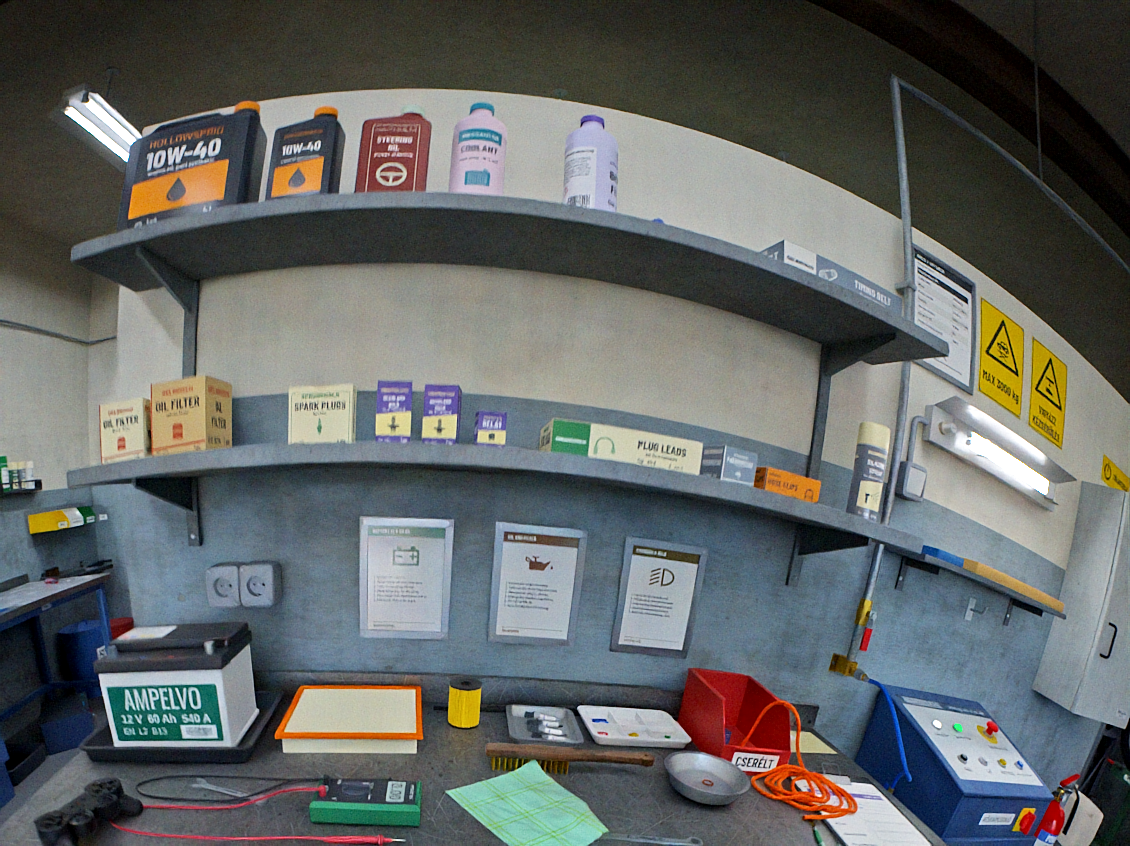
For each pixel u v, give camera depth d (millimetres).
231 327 748
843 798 883
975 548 954
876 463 743
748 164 546
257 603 980
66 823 613
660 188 608
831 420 841
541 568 1018
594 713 1121
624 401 853
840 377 789
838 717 1201
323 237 579
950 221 1063
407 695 1073
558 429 709
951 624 1063
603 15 593
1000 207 757
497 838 732
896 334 562
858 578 1018
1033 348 631
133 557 963
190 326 727
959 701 1140
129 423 666
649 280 676
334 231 562
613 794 852
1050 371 650
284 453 683
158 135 386
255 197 532
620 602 1050
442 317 769
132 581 989
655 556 1005
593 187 506
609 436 711
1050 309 1200
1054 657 1045
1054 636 1034
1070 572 929
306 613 1052
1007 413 754
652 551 1000
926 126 577
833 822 807
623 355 806
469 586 1038
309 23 641
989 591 1009
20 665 2842
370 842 699
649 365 814
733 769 876
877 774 1154
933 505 913
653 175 592
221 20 533
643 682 1150
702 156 551
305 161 469
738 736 1091
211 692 838
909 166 852
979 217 907
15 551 2608
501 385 839
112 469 666
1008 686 1149
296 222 519
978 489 875
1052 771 1315
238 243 560
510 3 584
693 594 1041
